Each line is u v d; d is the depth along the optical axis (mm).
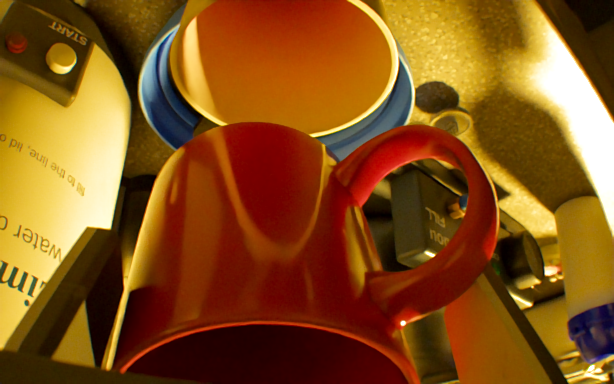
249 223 129
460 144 146
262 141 170
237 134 175
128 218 448
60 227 251
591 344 429
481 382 111
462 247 119
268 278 112
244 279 111
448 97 381
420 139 167
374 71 203
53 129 259
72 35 276
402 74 340
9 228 220
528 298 499
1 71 241
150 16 314
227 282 111
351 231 145
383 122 382
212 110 206
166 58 337
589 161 450
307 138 185
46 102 259
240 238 124
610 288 437
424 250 386
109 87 313
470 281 122
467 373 120
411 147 173
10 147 234
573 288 466
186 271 117
